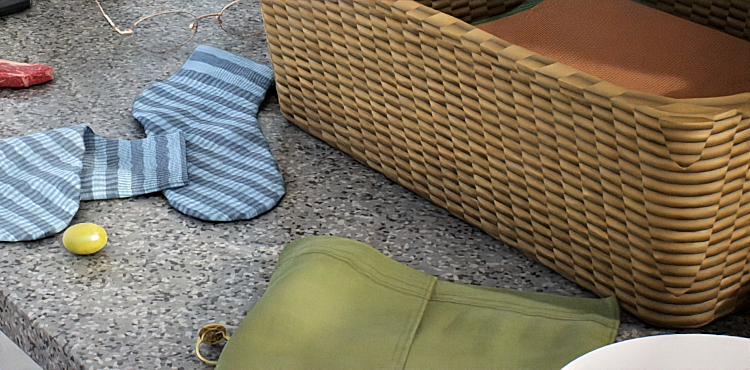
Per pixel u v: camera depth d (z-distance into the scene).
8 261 1.070
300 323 0.960
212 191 1.129
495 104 1.013
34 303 1.023
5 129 1.242
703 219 0.924
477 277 1.026
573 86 0.943
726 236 0.938
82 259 1.068
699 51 1.142
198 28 1.398
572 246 0.998
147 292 1.028
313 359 0.946
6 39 1.396
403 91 1.089
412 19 1.046
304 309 0.967
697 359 0.749
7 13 1.443
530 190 1.013
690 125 0.895
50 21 1.427
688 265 0.938
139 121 1.222
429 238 1.071
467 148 1.052
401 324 0.974
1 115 1.264
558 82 0.952
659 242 0.936
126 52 1.360
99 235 1.067
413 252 1.056
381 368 0.935
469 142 1.048
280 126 1.225
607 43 1.163
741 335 0.957
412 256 1.052
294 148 1.193
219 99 1.258
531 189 1.012
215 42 1.370
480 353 0.948
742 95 0.911
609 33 1.179
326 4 1.129
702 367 0.744
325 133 1.186
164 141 1.191
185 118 1.228
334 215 1.103
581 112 0.950
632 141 0.923
